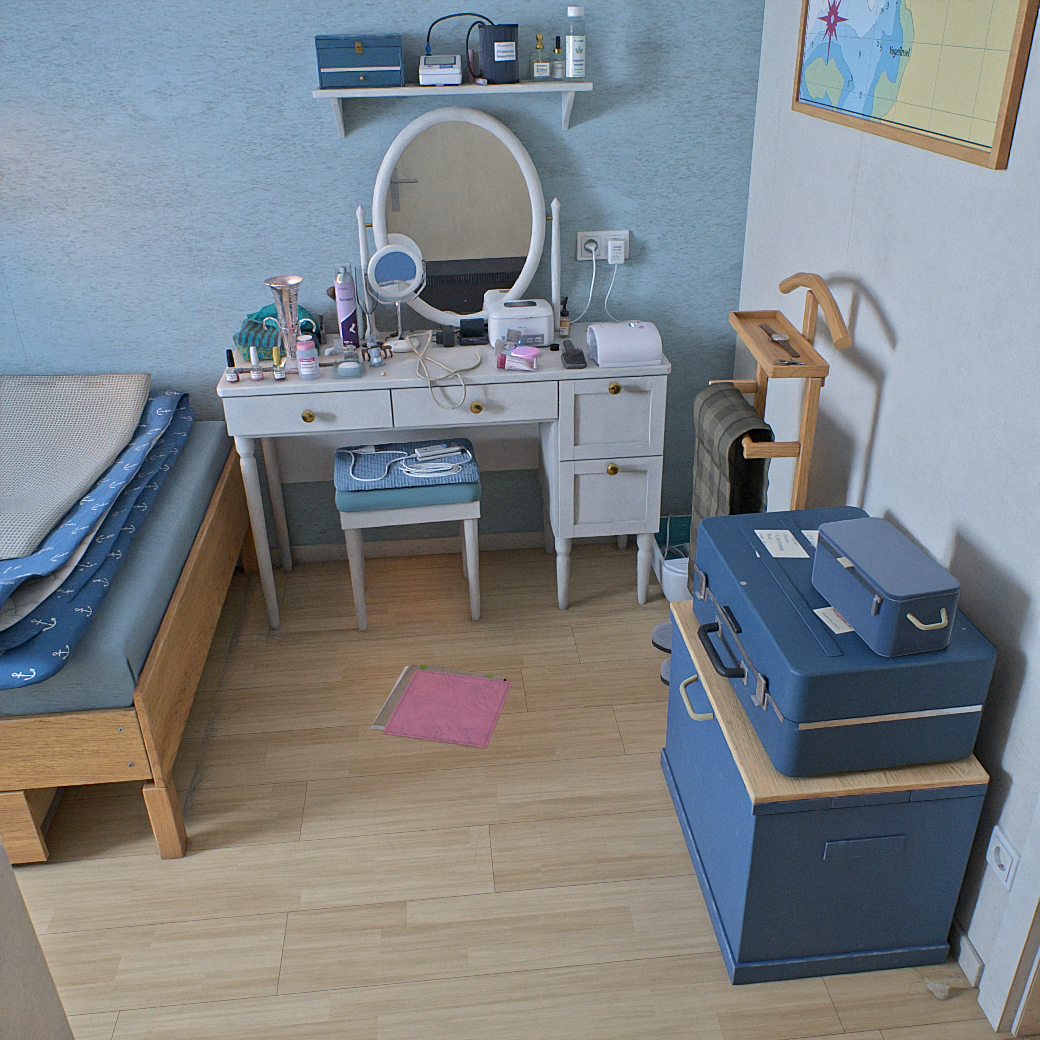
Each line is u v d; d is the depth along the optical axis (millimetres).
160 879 2073
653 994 1814
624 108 2685
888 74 1915
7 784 1983
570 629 2862
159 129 2595
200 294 2805
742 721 1780
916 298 1885
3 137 2568
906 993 1807
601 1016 1777
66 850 2148
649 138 2728
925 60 1772
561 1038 1741
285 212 2724
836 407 2298
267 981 1852
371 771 2351
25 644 1818
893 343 1992
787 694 1572
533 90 2489
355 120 2632
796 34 2397
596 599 3002
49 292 2761
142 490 2324
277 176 2678
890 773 1655
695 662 1945
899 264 1945
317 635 2858
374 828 2189
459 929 1948
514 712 2535
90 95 2542
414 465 2747
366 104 2617
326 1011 1795
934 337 1827
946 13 1692
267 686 2650
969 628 1638
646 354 2570
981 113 1606
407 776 2334
